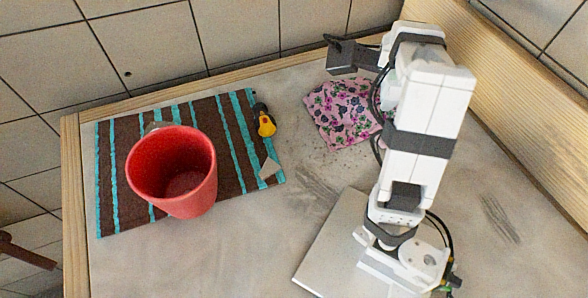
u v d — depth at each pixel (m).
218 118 0.551
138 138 0.525
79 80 0.551
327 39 0.432
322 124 0.552
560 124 0.443
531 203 0.480
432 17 0.599
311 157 0.517
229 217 0.459
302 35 0.664
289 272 0.419
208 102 0.571
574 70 0.431
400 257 0.354
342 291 0.398
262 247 0.436
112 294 0.400
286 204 0.472
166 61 0.588
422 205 0.324
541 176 0.494
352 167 0.508
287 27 0.634
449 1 0.551
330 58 0.465
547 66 0.461
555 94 0.436
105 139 0.523
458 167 0.512
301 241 0.442
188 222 0.453
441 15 0.577
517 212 0.471
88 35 0.499
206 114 0.556
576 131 0.427
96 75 0.556
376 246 0.365
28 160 0.642
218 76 0.617
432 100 0.276
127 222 0.447
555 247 0.444
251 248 0.435
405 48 0.342
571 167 0.447
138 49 0.548
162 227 0.449
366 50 0.453
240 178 0.488
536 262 0.432
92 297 0.398
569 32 0.422
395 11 0.712
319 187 0.488
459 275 0.420
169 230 0.446
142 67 0.578
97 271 0.414
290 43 0.669
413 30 0.369
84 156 0.510
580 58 0.420
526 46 0.480
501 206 0.476
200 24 0.558
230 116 0.554
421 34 0.365
